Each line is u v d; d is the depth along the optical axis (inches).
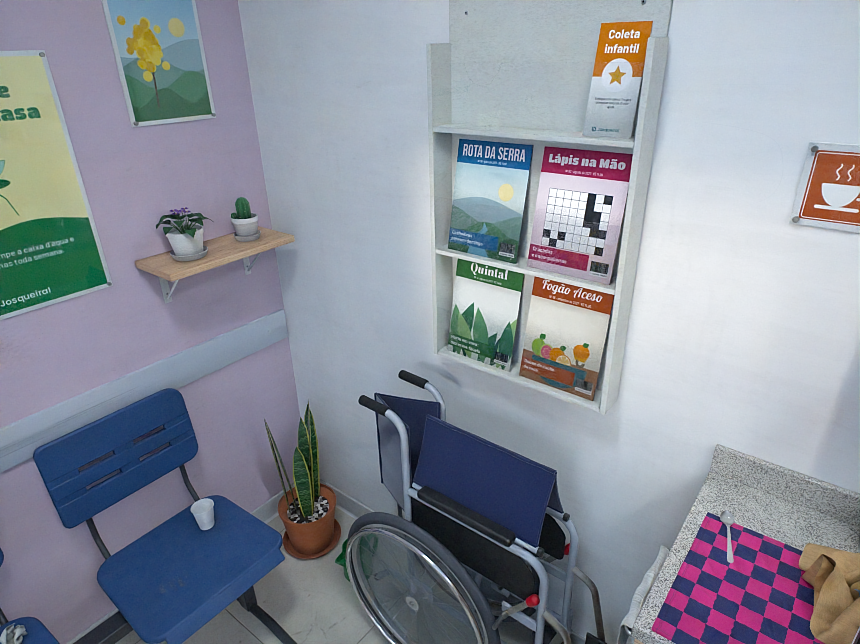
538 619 56.76
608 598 65.89
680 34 41.04
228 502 74.83
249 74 71.63
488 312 59.42
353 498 93.70
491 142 53.06
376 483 87.72
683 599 39.61
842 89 36.57
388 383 76.85
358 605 79.81
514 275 56.75
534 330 56.47
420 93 56.75
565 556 67.78
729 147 41.70
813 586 39.88
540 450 64.11
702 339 48.09
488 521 57.09
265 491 92.77
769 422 47.13
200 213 65.54
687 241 45.96
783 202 40.85
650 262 48.47
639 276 49.52
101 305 64.63
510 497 56.14
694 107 42.17
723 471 50.49
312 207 73.40
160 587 63.16
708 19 39.67
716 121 41.62
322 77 64.14
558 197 50.00
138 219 65.45
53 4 54.01
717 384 48.70
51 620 69.48
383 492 87.41
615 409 55.98
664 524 57.31
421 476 62.39
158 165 65.68
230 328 79.27
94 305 64.02
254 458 89.02
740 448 49.49
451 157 56.54
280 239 72.51
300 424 78.78
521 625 76.53
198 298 74.14
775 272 42.81
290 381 90.92
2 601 64.32
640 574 61.61
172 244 65.08
